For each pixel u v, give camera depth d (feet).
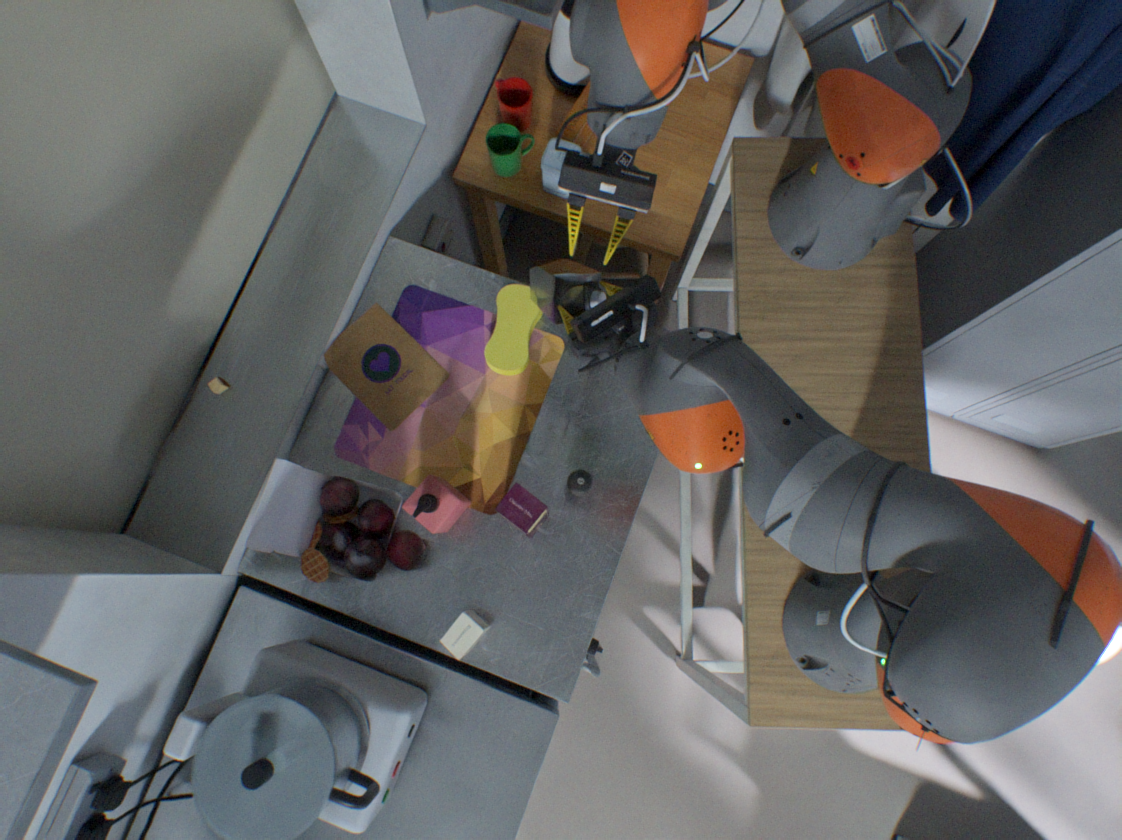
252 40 4.082
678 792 7.063
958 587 2.045
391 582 4.560
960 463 7.638
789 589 4.541
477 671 4.724
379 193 4.868
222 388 4.565
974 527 2.090
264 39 4.178
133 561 3.778
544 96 5.773
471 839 4.249
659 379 2.752
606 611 7.388
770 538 4.601
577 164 3.042
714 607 7.386
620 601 7.405
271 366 4.649
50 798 3.520
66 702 2.245
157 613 3.864
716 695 5.351
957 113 3.660
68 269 3.417
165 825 4.277
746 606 4.537
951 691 1.968
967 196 4.038
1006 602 1.946
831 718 4.397
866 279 4.919
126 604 3.550
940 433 7.699
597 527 4.613
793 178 4.766
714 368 2.593
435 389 4.771
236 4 3.858
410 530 4.620
